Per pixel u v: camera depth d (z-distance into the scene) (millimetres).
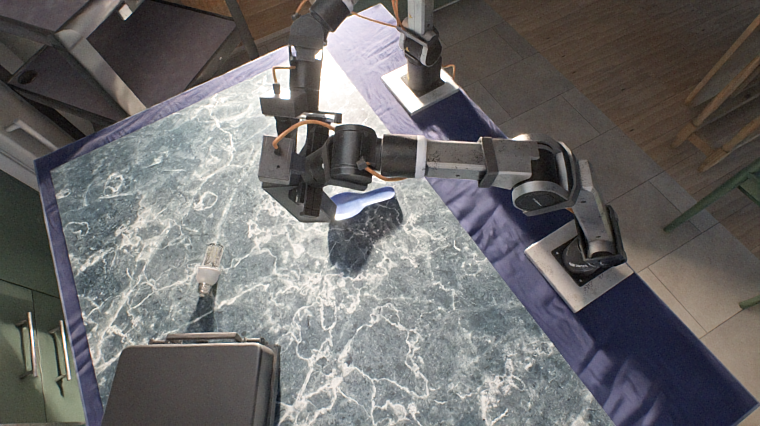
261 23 2503
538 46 2259
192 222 969
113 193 1022
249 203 983
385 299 853
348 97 1119
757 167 1288
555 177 533
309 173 617
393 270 881
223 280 896
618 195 1807
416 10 889
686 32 2234
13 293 1233
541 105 2067
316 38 697
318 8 701
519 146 535
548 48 2247
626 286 833
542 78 2150
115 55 1461
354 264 893
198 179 1025
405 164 523
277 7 2564
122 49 1474
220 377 685
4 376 1071
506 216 923
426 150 535
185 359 703
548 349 787
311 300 862
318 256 907
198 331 847
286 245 925
